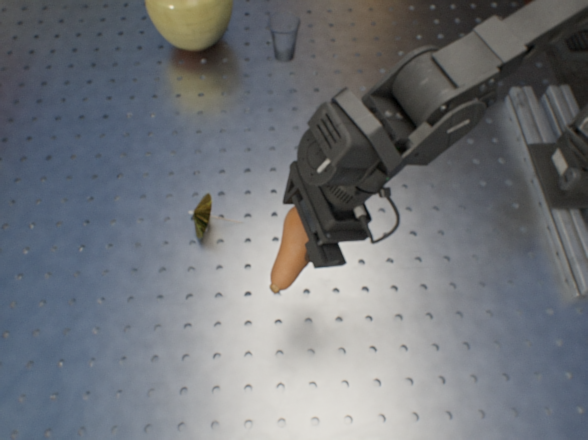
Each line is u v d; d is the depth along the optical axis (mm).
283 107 1021
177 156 962
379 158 451
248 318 800
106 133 992
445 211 895
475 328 789
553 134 979
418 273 836
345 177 452
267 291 823
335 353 771
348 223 524
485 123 994
